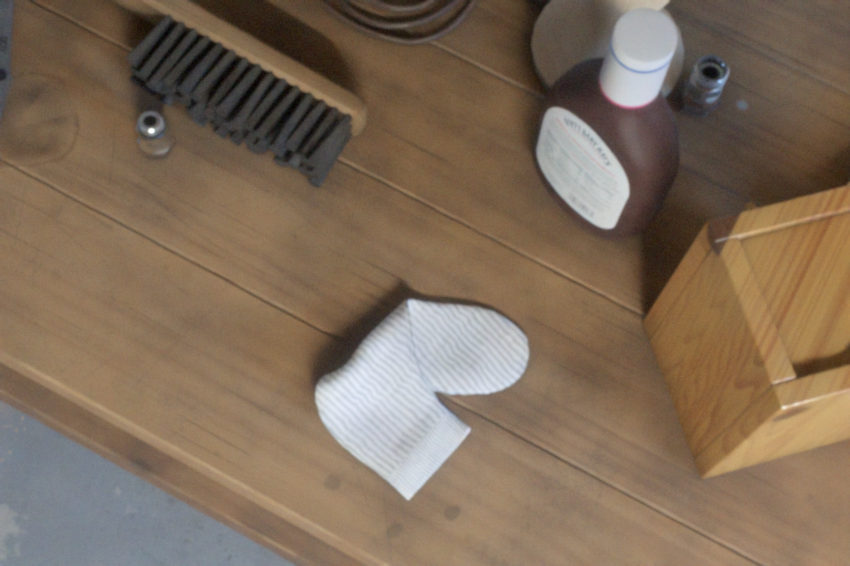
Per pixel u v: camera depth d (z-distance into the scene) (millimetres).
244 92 1007
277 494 925
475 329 974
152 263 984
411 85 1055
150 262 984
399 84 1055
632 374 976
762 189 1040
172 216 999
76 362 952
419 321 975
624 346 983
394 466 930
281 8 1074
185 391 949
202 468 945
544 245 1010
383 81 1055
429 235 1007
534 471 943
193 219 999
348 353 967
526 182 1029
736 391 837
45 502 1807
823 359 791
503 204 1021
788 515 943
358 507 926
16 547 1782
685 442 959
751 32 1094
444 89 1055
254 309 976
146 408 942
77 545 1788
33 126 1020
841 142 1060
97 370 950
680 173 1041
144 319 967
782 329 797
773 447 903
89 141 1018
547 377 970
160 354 958
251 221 1002
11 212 992
